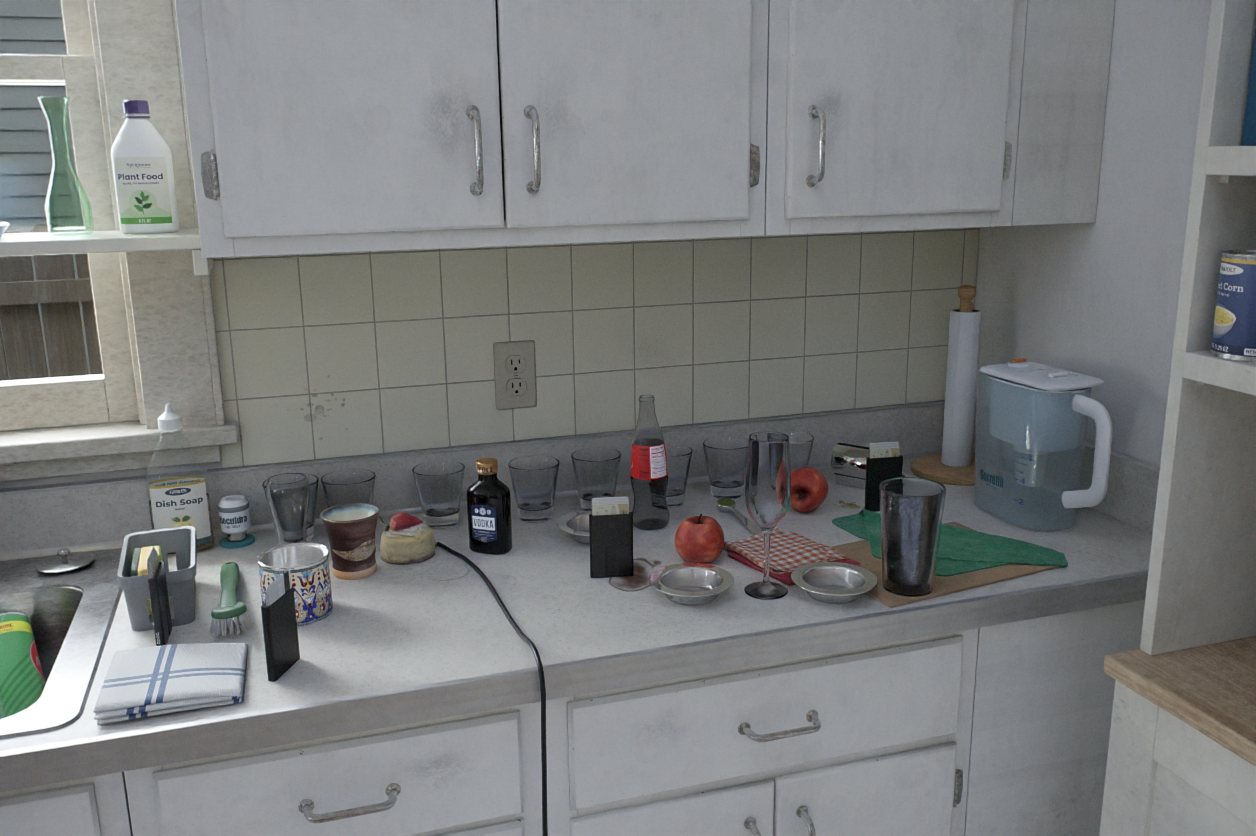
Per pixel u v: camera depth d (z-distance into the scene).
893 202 1.605
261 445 1.710
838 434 2.018
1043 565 1.530
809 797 1.441
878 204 1.598
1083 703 1.572
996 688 1.515
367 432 1.757
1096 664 1.563
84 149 1.583
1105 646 1.560
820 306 1.960
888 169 1.590
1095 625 1.545
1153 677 1.267
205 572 1.553
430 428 1.788
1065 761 1.587
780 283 1.926
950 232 2.009
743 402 1.956
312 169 1.345
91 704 1.186
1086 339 1.784
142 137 1.465
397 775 1.249
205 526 1.623
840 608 1.407
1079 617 1.533
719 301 1.897
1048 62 1.647
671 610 1.408
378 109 1.353
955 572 1.504
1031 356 1.919
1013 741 1.547
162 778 1.166
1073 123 1.685
